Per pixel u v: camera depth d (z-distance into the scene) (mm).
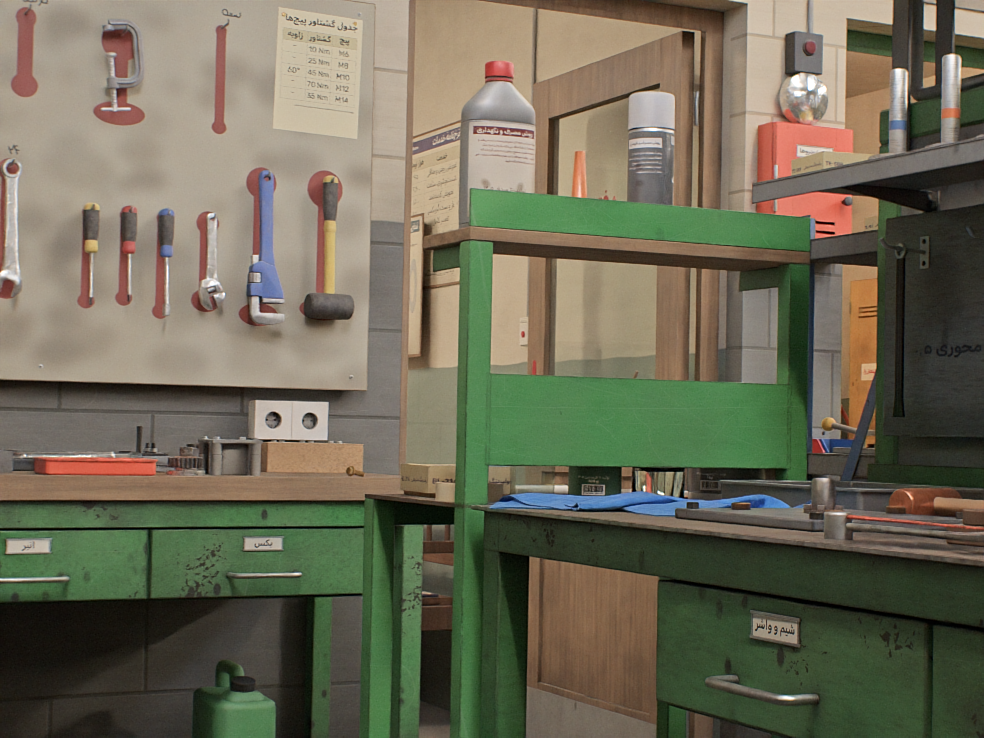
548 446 2342
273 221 3905
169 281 3799
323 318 3906
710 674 1790
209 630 3866
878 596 1551
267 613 3925
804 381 2526
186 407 3855
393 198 4081
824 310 4609
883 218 2548
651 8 4520
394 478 3471
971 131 2394
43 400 3720
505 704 2218
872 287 9066
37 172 3681
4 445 3683
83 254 3719
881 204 2553
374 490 3451
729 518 1909
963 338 2342
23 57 3674
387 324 4067
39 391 3717
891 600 1535
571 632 5069
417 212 6552
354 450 3775
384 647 2562
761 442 2491
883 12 4714
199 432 3866
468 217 2354
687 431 2438
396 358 4075
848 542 1612
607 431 2382
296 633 3954
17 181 3633
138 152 3776
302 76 3942
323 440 3992
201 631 3858
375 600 2558
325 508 3418
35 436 3711
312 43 3954
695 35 4891
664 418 2422
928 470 2424
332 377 3958
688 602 1831
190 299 3818
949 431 2361
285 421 3901
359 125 4000
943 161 2069
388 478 3465
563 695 5075
